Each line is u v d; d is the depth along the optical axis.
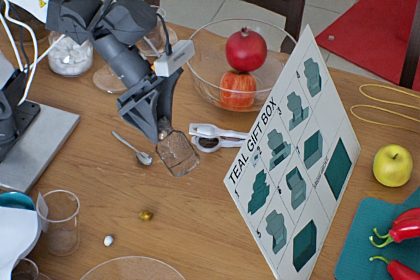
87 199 1.708
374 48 3.238
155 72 1.513
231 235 1.663
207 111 1.892
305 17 3.368
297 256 1.549
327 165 1.674
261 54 1.838
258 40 1.835
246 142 1.437
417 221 1.620
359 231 1.678
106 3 1.492
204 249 1.637
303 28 3.321
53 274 1.584
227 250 1.638
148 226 1.669
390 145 1.749
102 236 1.648
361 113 1.908
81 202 1.703
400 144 1.848
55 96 1.904
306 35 1.644
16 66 1.965
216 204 1.714
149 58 2.003
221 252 1.634
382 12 3.389
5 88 1.663
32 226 1.612
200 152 1.808
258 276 1.600
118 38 1.490
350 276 1.605
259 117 1.478
